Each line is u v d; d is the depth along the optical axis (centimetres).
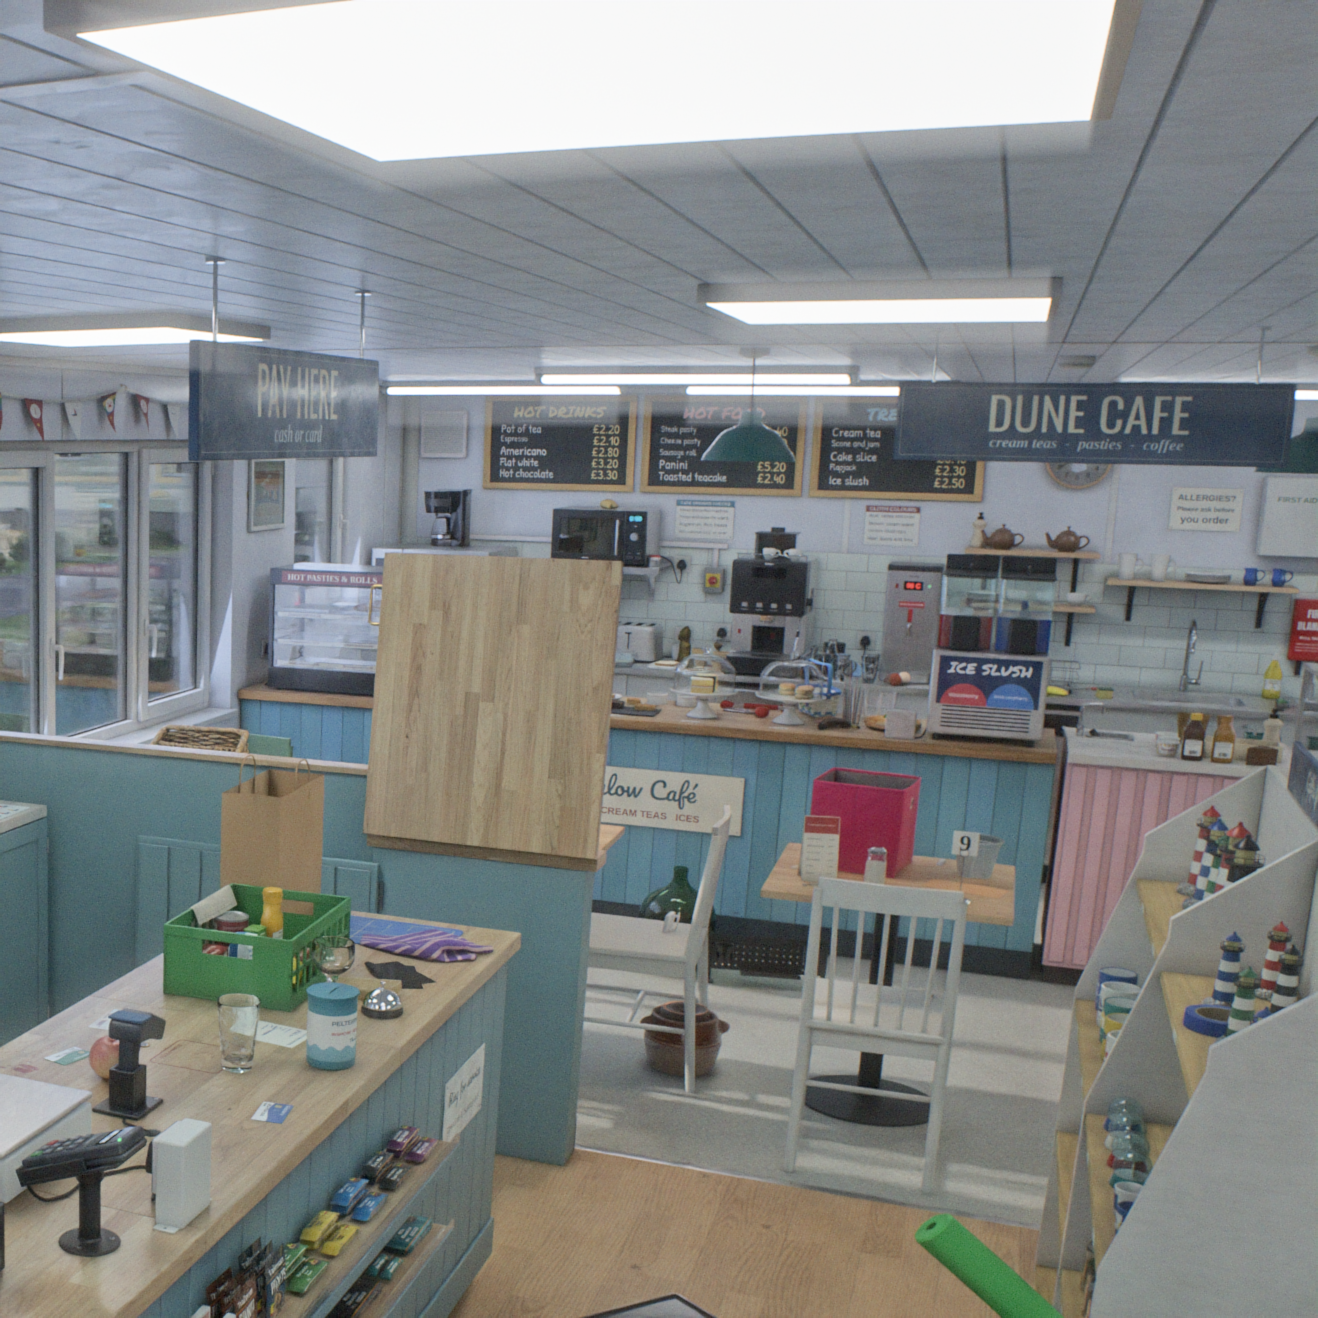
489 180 186.7
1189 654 789.1
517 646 477.2
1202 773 607.8
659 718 716.5
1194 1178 244.1
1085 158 162.0
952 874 524.5
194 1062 321.9
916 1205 462.2
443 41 105.6
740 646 864.3
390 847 503.1
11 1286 236.6
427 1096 358.6
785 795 690.6
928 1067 565.7
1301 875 294.8
